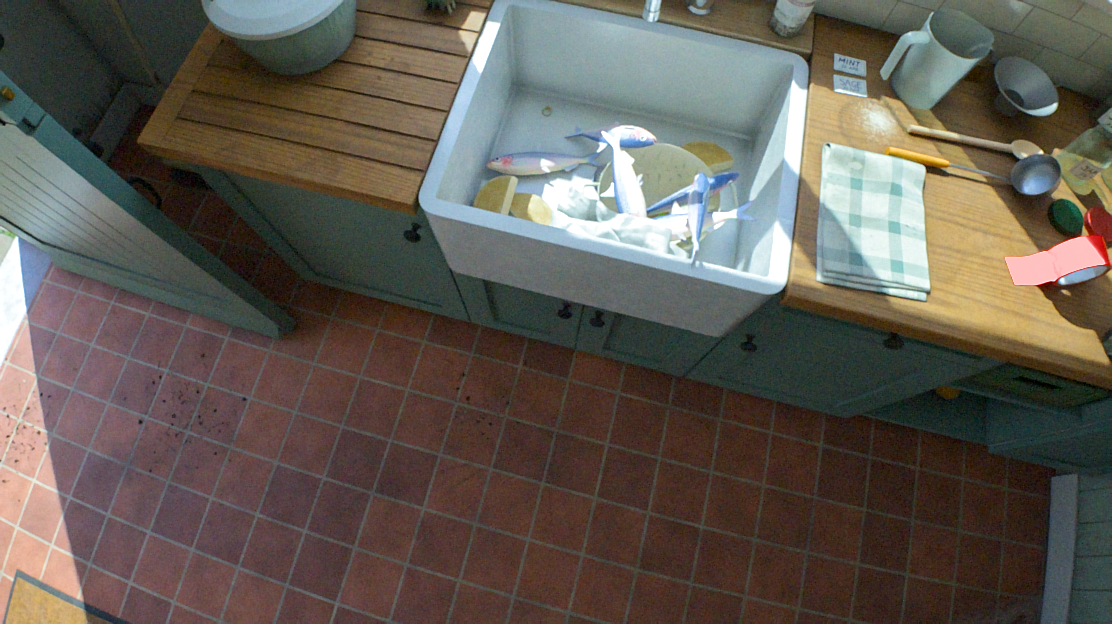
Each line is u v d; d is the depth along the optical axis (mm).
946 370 1064
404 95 1006
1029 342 843
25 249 1903
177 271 1451
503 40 1124
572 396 1721
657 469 1648
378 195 937
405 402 1719
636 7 1073
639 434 1682
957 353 990
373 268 1447
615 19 1076
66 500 1612
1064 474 1578
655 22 1073
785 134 996
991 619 1480
